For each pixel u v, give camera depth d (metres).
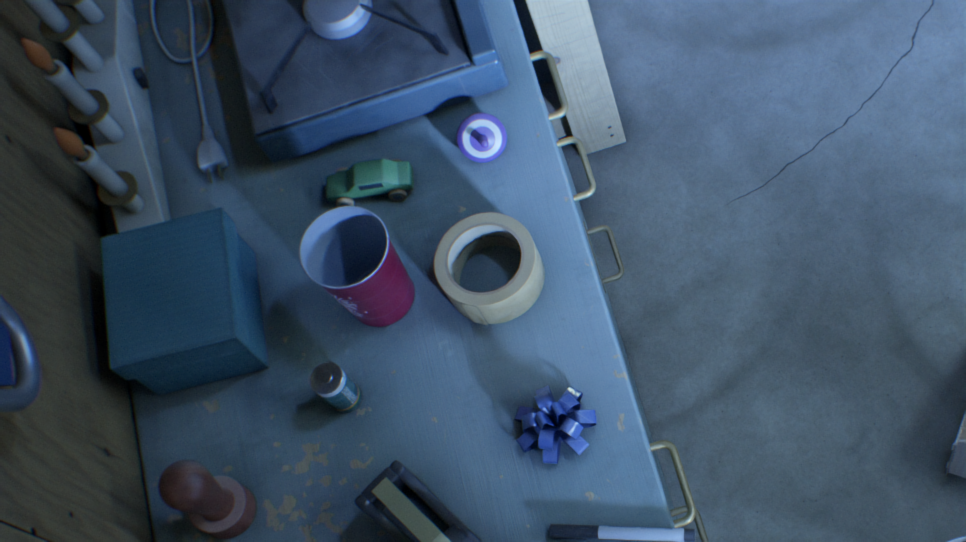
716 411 2.216
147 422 1.369
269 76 1.416
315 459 1.334
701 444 2.199
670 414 2.223
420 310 1.379
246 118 1.485
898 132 2.360
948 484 2.131
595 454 1.303
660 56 2.469
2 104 1.304
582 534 1.265
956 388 2.185
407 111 1.430
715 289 2.293
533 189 1.414
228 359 1.333
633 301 2.302
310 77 1.410
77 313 1.322
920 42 2.419
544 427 1.291
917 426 2.170
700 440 2.202
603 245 2.346
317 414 1.351
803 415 2.197
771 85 2.422
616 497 1.286
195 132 1.486
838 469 2.159
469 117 1.407
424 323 1.373
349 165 1.449
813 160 2.359
